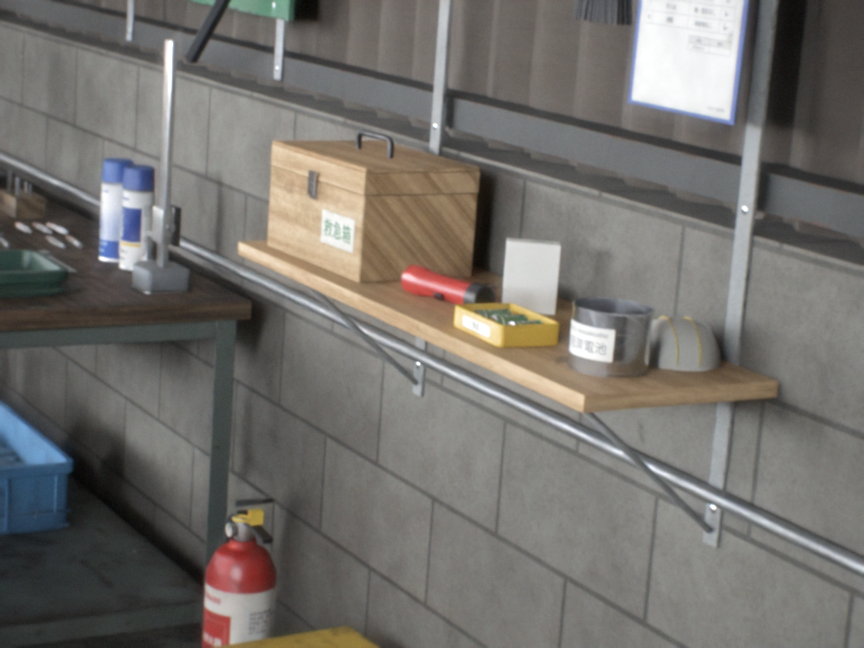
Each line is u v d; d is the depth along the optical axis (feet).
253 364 13.041
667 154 9.031
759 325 8.435
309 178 10.095
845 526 8.015
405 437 11.250
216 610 11.889
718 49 8.327
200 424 13.878
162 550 14.624
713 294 8.704
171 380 14.315
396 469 11.362
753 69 8.360
